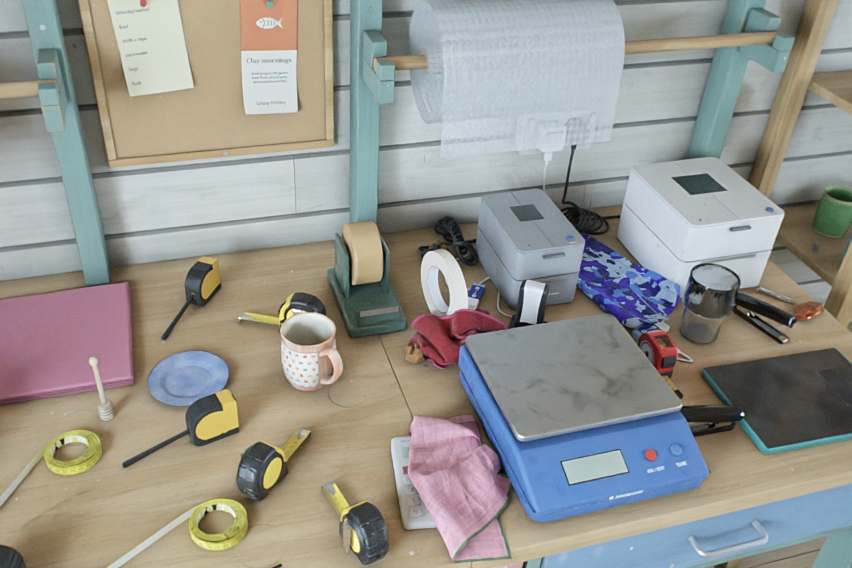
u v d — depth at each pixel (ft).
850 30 5.470
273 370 4.237
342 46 4.530
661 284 4.917
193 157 4.594
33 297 4.552
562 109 5.038
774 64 4.771
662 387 3.851
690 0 4.997
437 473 3.563
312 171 4.923
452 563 3.366
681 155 5.674
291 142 4.729
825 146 6.016
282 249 5.120
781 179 6.081
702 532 3.966
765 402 4.154
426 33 4.627
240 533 3.397
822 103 5.768
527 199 4.922
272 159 4.812
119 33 4.114
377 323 4.452
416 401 4.104
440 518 3.426
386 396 4.123
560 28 4.848
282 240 5.142
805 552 7.109
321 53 4.477
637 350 4.057
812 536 4.350
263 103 4.503
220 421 3.784
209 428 3.771
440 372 4.283
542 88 5.049
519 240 4.558
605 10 4.865
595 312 4.752
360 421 3.978
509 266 4.627
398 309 4.437
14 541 3.355
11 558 3.098
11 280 4.744
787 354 4.529
